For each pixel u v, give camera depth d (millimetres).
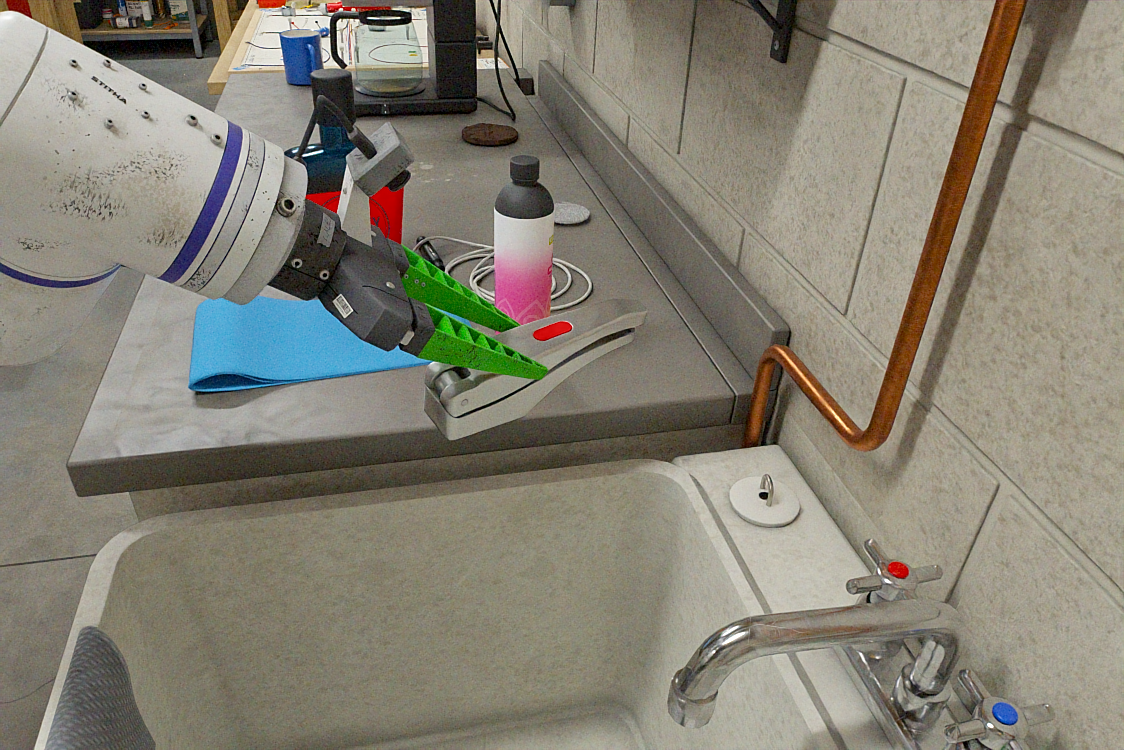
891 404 567
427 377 595
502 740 867
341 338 842
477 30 2381
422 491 716
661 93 1035
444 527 731
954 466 558
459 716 862
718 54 862
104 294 2738
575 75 1436
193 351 790
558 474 743
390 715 837
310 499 702
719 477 748
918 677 509
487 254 1018
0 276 445
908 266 587
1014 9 425
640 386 795
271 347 812
